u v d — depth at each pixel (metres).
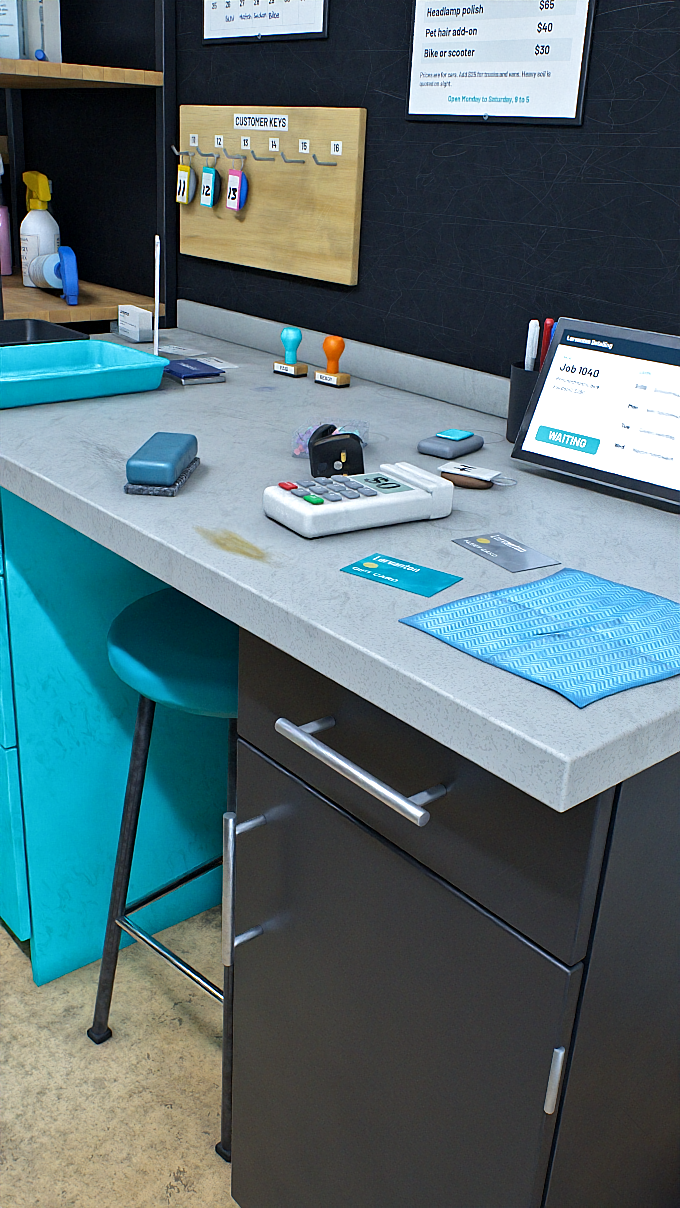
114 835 1.683
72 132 2.138
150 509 1.011
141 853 1.732
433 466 1.198
